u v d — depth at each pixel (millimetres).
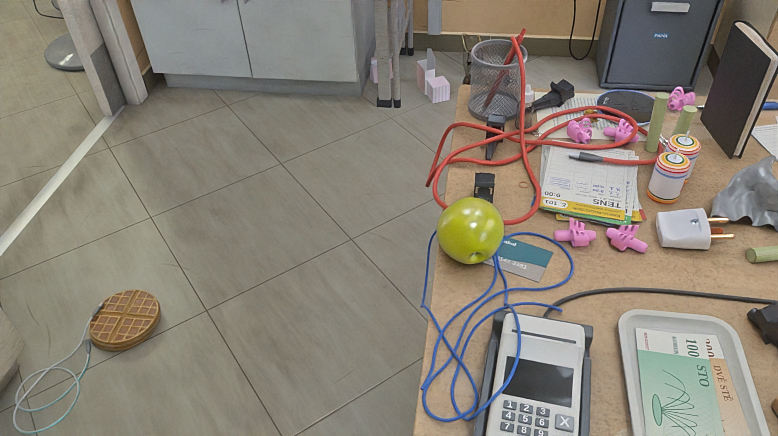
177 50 2318
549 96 972
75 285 1739
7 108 2440
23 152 2218
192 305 1671
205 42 2277
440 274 733
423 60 2401
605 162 856
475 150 908
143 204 1985
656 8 2133
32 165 2159
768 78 789
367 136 2216
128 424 1419
